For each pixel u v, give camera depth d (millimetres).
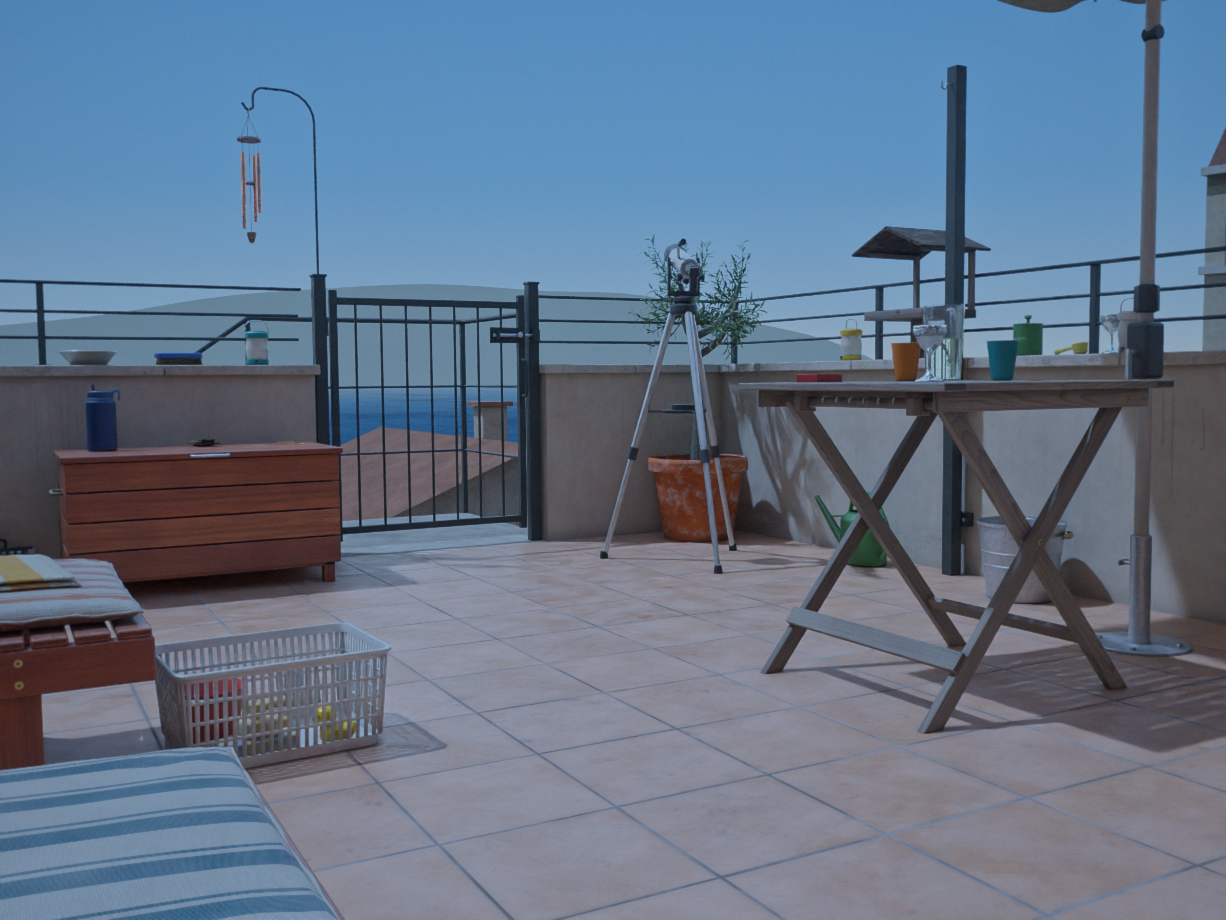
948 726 2394
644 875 1689
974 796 1994
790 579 4150
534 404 5170
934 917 1550
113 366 4264
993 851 1763
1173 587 3497
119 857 862
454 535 5419
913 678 2776
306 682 2206
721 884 1657
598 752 2247
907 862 1726
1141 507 3054
